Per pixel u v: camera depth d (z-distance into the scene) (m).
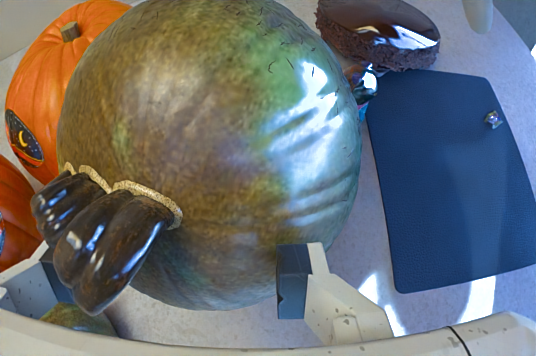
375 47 0.447
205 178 0.091
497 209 0.405
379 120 0.477
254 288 0.115
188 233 0.097
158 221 0.083
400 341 0.054
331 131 0.103
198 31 0.089
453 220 0.402
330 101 0.104
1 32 0.574
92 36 0.305
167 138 0.088
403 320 0.354
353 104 0.123
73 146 0.098
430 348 0.050
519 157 0.443
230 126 0.088
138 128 0.088
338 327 0.067
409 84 0.510
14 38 0.614
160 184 0.092
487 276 0.363
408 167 0.440
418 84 0.510
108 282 0.071
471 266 0.372
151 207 0.086
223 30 0.090
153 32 0.089
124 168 0.091
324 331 0.084
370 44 0.448
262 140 0.091
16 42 0.628
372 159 0.451
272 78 0.091
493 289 0.357
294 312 0.093
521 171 0.431
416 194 0.422
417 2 0.637
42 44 0.315
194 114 0.087
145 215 0.082
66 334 0.052
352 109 0.118
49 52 0.282
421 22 0.494
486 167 0.436
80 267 0.070
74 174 0.091
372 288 0.374
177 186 0.091
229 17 0.092
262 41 0.093
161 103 0.087
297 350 0.054
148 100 0.087
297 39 0.102
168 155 0.089
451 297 0.360
